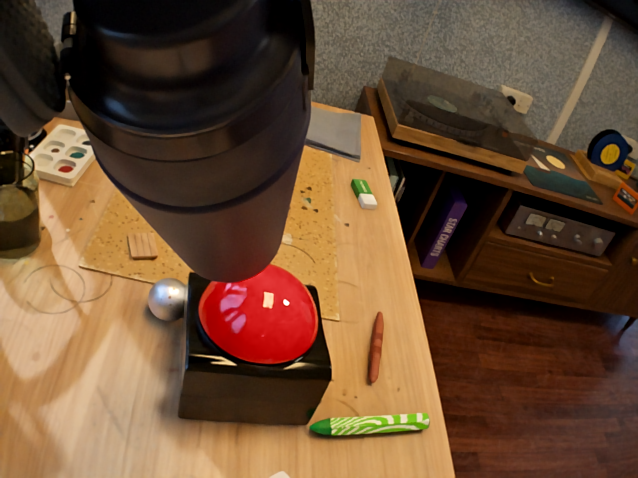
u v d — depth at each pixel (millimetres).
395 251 710
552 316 1971
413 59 1717
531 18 1615
